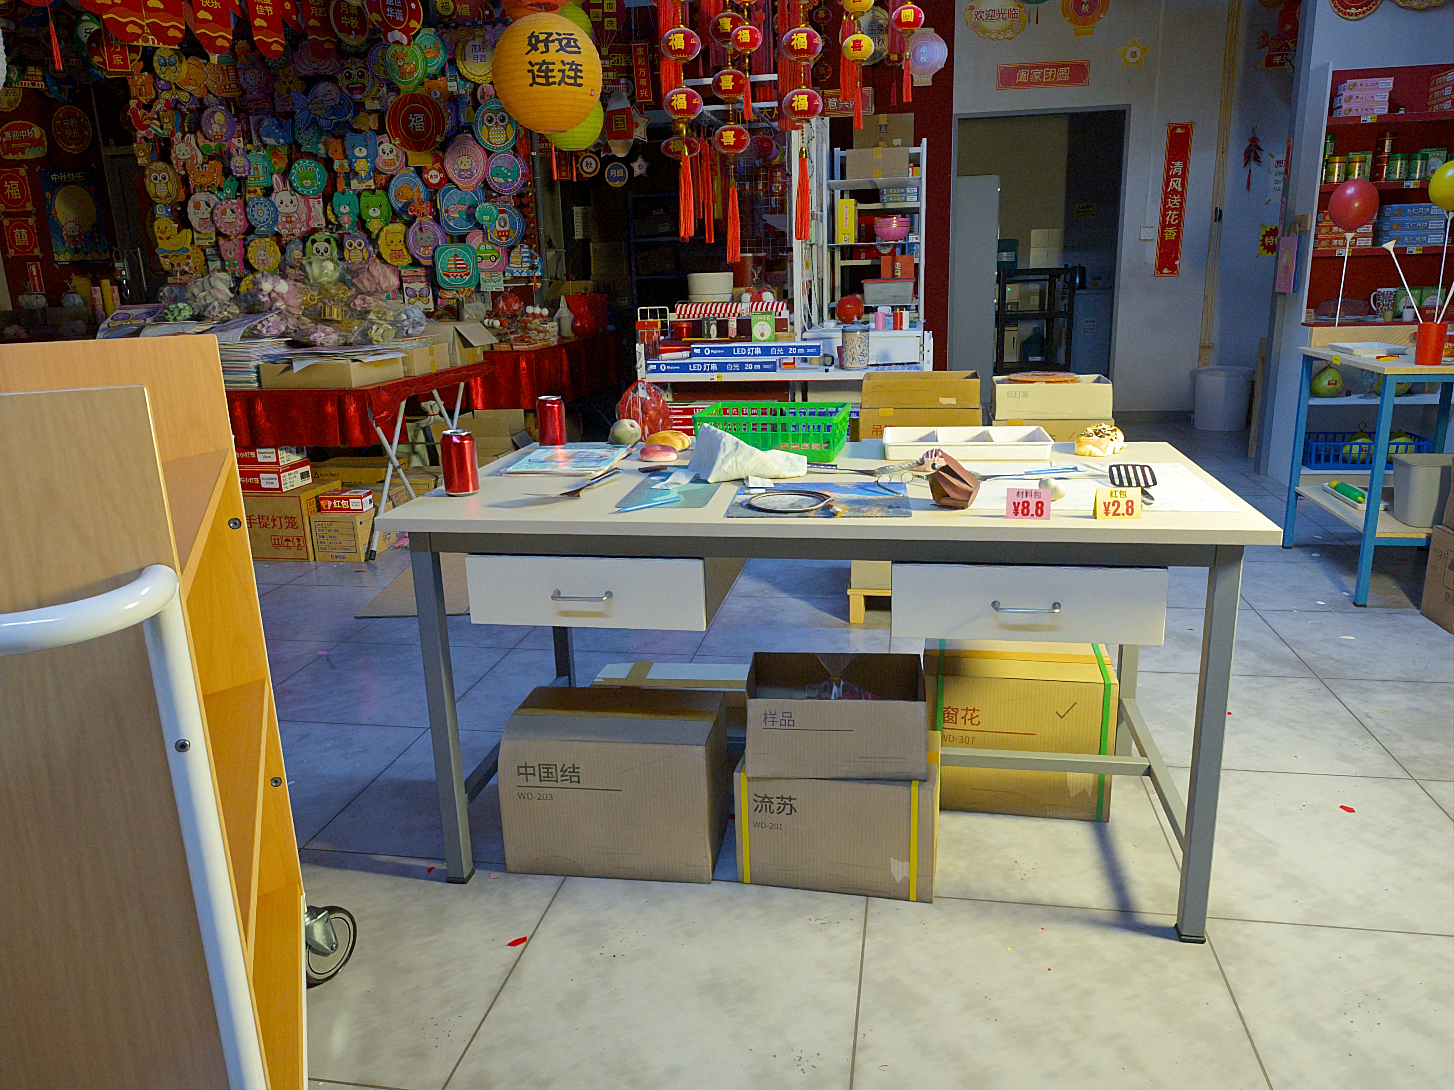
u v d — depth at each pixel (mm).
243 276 6950
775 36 7195
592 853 2060
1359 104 4896
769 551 1780
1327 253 5029
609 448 2380
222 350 4250
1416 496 3445
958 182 8281
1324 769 2415
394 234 6531
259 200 6576
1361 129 5075
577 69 3854
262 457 4370
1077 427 3487
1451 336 3643
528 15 3885
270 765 1632
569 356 6489
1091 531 1631
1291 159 5177
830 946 1846
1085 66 6907
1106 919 1896
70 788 807
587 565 1829
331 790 2465
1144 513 1705
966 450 2187
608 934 1899
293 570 4335
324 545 4438
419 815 2338
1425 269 5183
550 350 6179
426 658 1949
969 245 8390
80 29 6814
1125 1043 1598
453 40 6119
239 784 1268
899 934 1873
